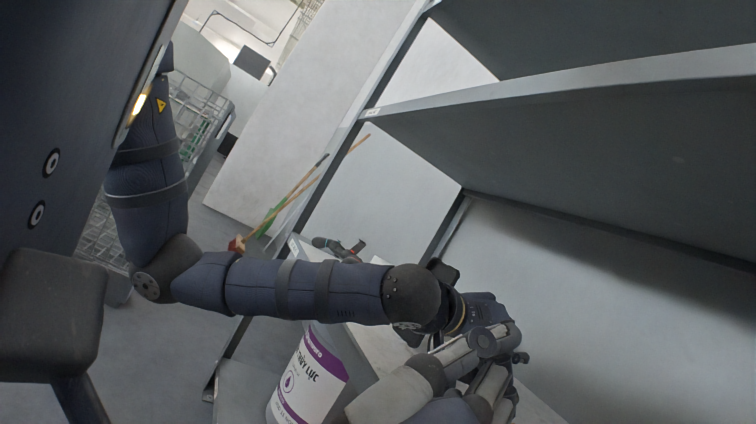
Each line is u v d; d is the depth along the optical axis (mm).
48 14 53
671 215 513
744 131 270
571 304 756
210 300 390
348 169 2628
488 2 863
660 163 406
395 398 142
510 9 844
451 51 2084
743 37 525
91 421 73
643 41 687
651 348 577
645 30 657
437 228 1333
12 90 53
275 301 381
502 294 933
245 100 9084
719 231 458
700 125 302
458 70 1866
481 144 726
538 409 604
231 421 807
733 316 490
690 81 242
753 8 471
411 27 1031
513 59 1042
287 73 3361
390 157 2062
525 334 816
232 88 8906
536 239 926
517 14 847
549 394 695
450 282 570
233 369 1015
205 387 1009
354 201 2200
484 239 1095
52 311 65
